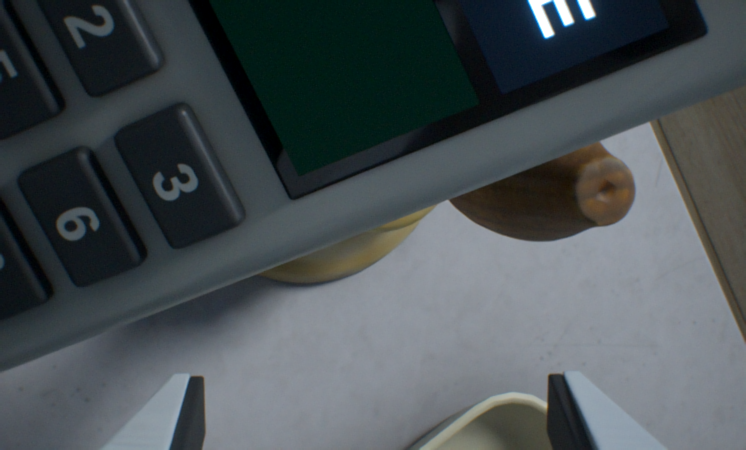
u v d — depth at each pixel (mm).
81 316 220
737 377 486
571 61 193
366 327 439
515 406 440
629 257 467
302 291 430
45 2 200
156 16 201
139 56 200
